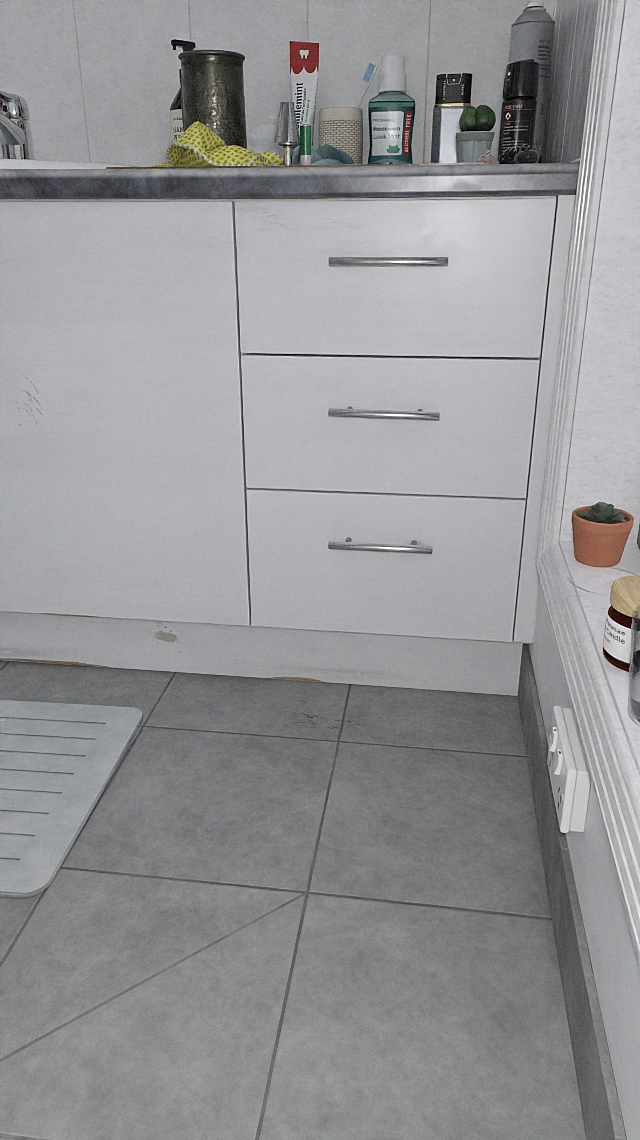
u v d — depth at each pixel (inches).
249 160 44.24
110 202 43.10
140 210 43.04
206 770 45.96
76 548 51.14
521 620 48.90
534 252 41.17
